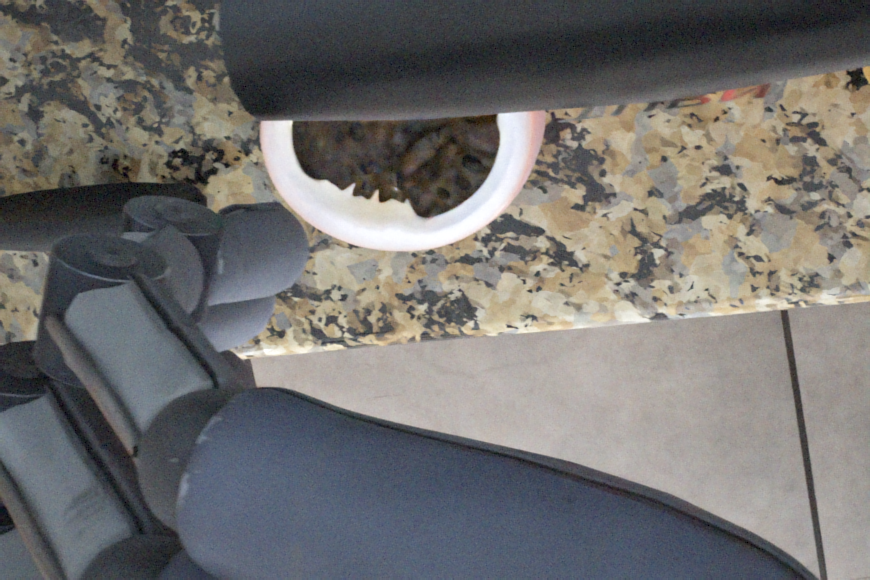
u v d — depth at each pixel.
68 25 0.473
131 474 0.231
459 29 0.246
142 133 0.477
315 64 0.255
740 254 0.444
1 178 0.492
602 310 0.458
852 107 0.426
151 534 0.220
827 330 1.411
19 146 0.487
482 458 0.197
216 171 0.474
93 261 0.235
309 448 0.199
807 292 0.443
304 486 0.196
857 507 1.447
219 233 0.256
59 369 0.236
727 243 0.444
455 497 0.193
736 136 0.436
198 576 0.208
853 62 0.240
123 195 0.475
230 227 0.260
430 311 0.470
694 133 0.438
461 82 0.250
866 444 1.429
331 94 0.257
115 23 0.469
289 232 0.266
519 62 0.246
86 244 0.240
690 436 1.466
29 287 0.499
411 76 0.251
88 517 0.226
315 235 0.472
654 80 0.244
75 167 0.485
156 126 0.475
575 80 0.246
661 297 0.453
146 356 0.220
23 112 0.484
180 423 0.206
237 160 0.472
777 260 0.442
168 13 0.465
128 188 0.478
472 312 0.467
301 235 0.268
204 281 0.257
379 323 0.475
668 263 0.450
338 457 0.197
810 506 1.457
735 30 0.237
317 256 0.474
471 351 1.494
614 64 0.243
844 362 1.415
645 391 1.465
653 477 1.485
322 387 1.540
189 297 0.249
